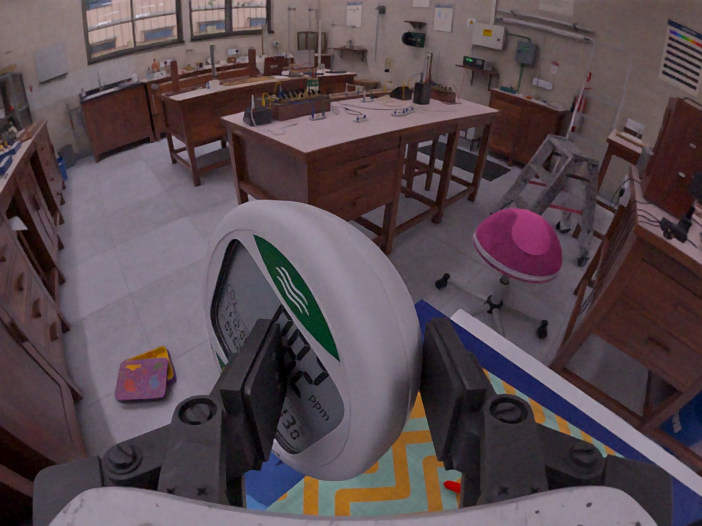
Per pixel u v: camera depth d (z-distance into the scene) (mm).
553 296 1704
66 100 2932
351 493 245
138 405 1091
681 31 1412
